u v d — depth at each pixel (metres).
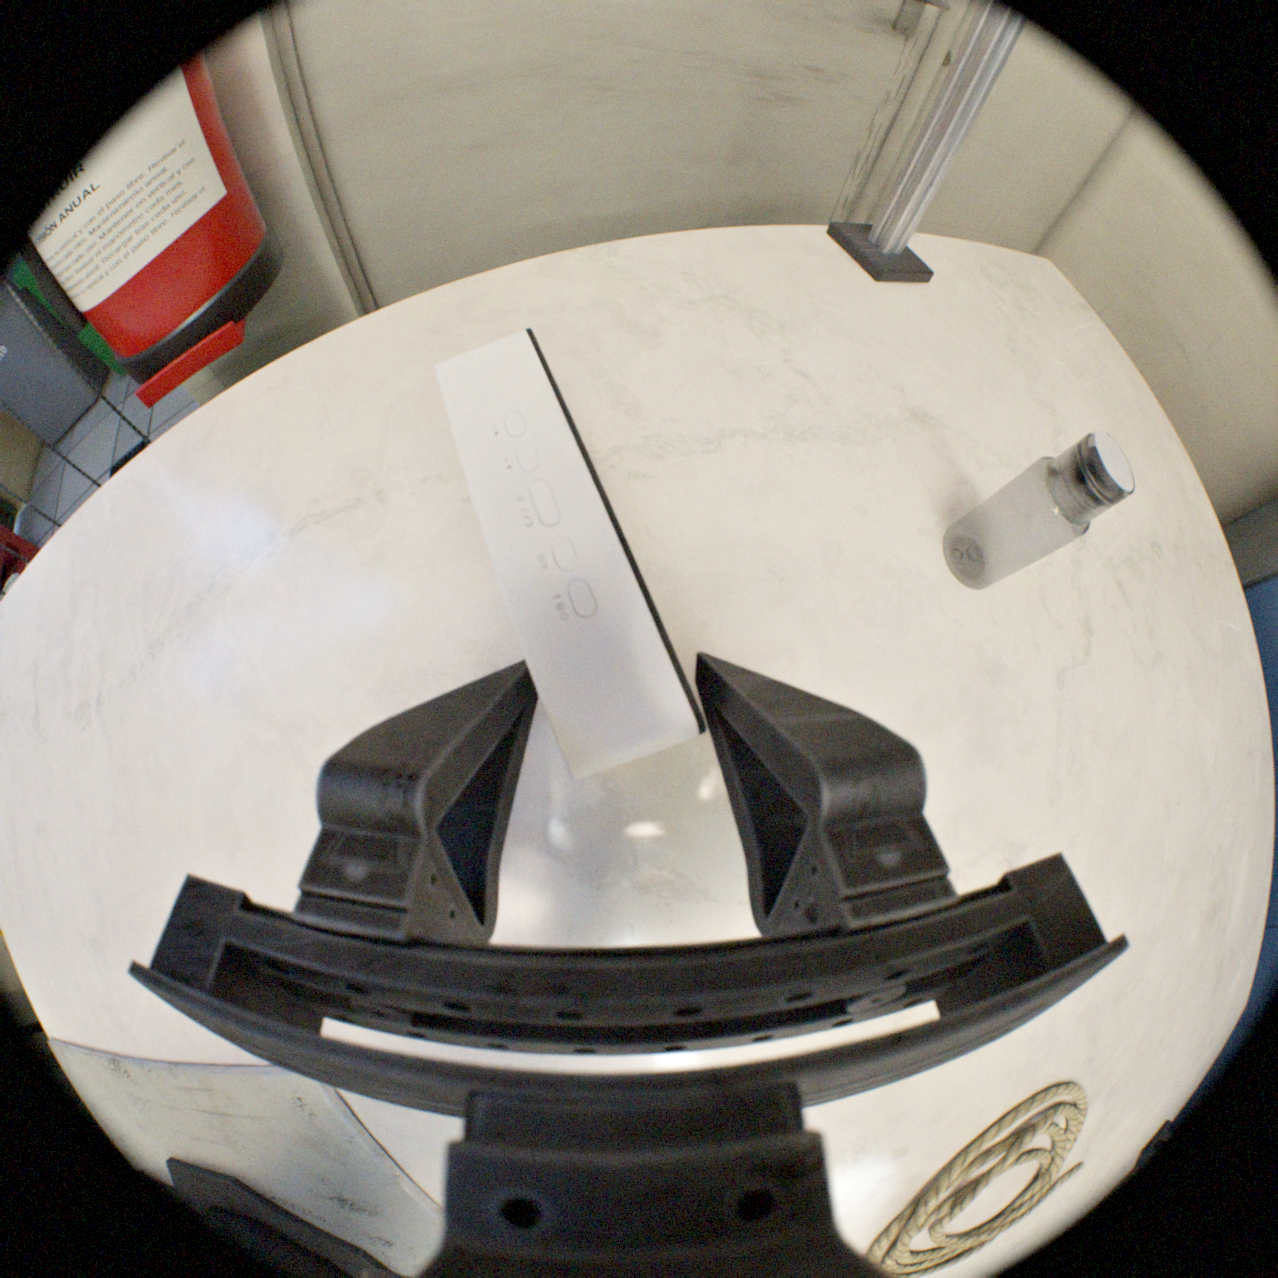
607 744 0.123
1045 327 0.283
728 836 0.173
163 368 0.198
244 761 0.162
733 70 0.317
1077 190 0.410
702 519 0.201
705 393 0.217
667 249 0.244
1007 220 0.531
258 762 0.163
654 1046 0.065
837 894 0.063
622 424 0.209
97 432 0.980
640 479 0.203
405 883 0.062
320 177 0.277
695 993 0.052
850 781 0.071
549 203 0.471
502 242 0.505
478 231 0.472
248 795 0.159
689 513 0.201
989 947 0.057
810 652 0.192
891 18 0.192
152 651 0.166
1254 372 0.258
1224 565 0.258
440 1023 0.064
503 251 0.520
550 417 0.143
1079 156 0.312
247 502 0.187
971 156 0.381
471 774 0.090
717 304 0.234
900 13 0.176
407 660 0.178
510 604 0.130
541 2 0.178
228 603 0.176
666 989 0.053
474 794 0.110
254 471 0.191
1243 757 0.210
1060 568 0.217
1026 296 0.292
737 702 0.110
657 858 0.170
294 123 0.189
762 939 0.061
